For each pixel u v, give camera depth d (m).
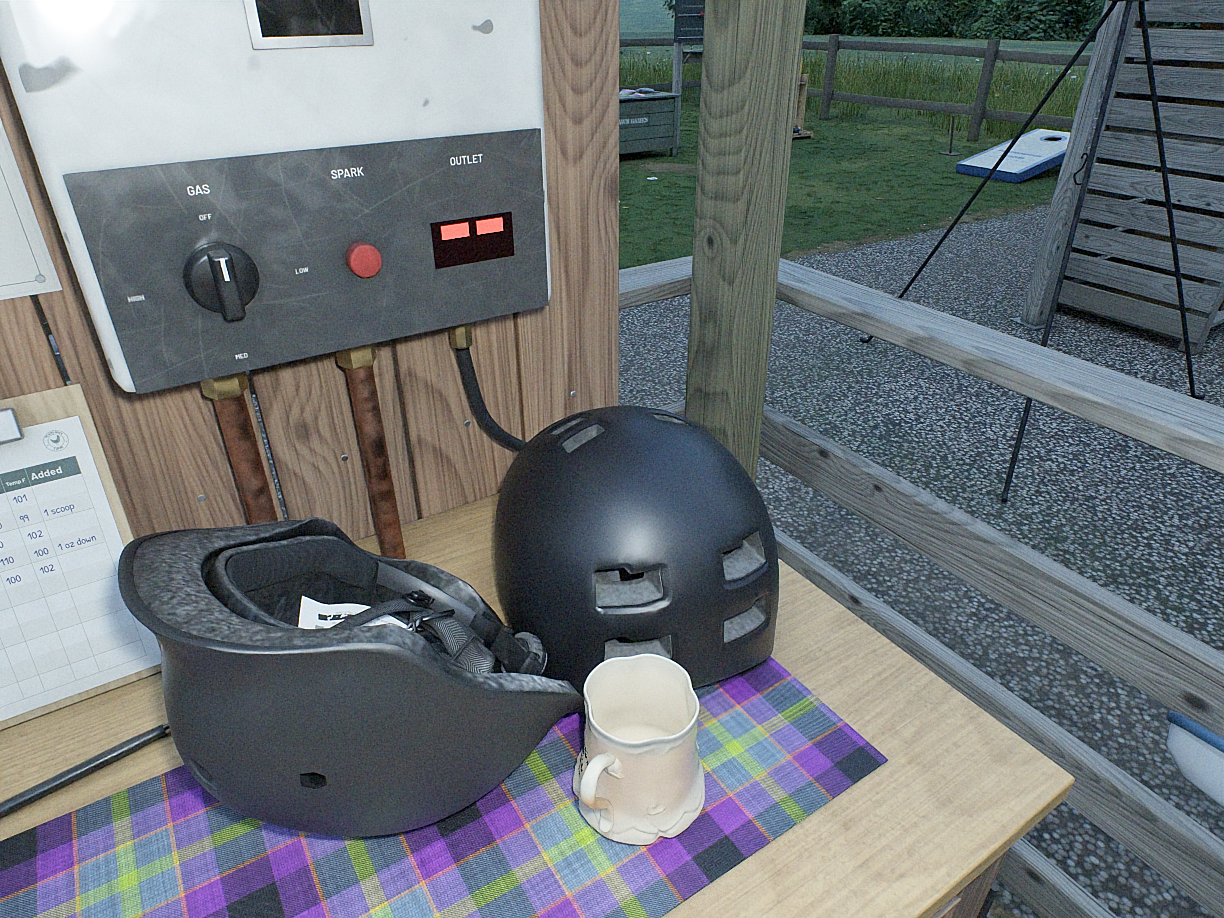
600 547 0.494
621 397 2.970
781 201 1.030
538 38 0.514
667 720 0.499
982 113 8.513
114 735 0.544
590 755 0.452
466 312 0.565
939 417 2.812
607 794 0.451
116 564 0.576
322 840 0.472
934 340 0.954
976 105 8.487
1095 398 0.806
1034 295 3.561
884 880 0.450
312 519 0.509
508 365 0.760
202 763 0.375
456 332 0.646
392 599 0.558
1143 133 3.234
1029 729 1.030
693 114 10.920
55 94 0.388
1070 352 3.336
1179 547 2.125
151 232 0.434
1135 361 3.249
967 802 0.494
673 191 6.307
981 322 3.657
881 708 0.562
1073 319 3.690
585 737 0.457
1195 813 1.417
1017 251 4.723
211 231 0.451
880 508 1.149
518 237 0.562
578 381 0.816
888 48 9.288
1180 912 1.260
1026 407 2.318
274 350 0.501
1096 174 3.410
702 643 0.511
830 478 1.222
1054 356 0.899
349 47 0.452
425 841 0.472
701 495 0.508
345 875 0.453
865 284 4.163
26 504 0.546
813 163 7.426
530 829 0.479
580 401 0.829
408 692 0.375
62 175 0.401
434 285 0.542
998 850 0.472
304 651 0.348
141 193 0.424
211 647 0.335
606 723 0.501
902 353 3.332
